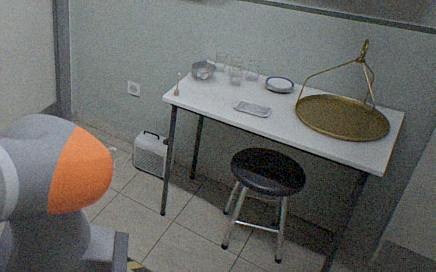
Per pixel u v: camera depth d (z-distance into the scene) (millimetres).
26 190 670
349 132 1689
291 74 2017
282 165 1978
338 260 2086
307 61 1951
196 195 2456
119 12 2483
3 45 2411
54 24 2682
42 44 2671
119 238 1142
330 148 1620
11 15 2387
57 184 714
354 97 1894
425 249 1849
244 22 2053
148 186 2528
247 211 2348
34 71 2693
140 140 2538
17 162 663
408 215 1836
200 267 2073
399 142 1861
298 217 2305
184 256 2125
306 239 2189
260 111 1815
